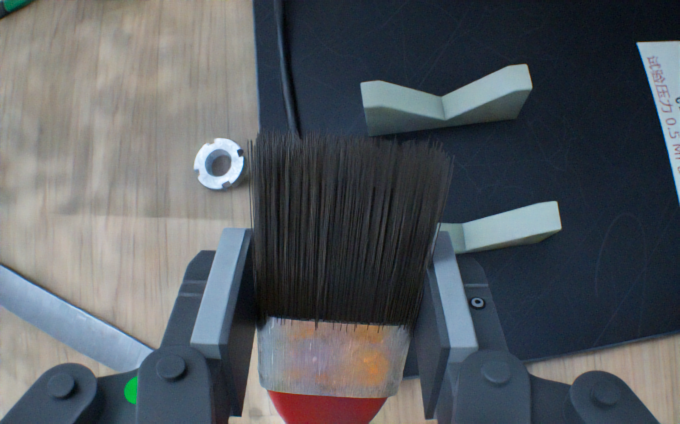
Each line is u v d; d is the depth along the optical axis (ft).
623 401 0.244
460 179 0.784
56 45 0.975
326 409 0.430
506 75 0.688
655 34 0.786
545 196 0.763
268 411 0.787
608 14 0.804
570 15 0.812
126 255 0.865
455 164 0.789
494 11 0.829
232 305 0.311
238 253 0.353
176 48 0.929
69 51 0.966
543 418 0.257
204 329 0.294
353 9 0.861
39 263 0.886
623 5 0.803
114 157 0.903
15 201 0.918
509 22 0.822
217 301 0.314
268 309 0.366
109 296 0.855
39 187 0.915
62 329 0.828
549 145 0.776
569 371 0.740
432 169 0.308
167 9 0.950
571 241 0.745
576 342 0.717
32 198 0.913
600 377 0.259
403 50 0.835
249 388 0.798
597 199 0.751
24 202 0.914
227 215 0.854
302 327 0.372
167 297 0.842
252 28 0.915
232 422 0.790
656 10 0.794
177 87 0.912
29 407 0.234
